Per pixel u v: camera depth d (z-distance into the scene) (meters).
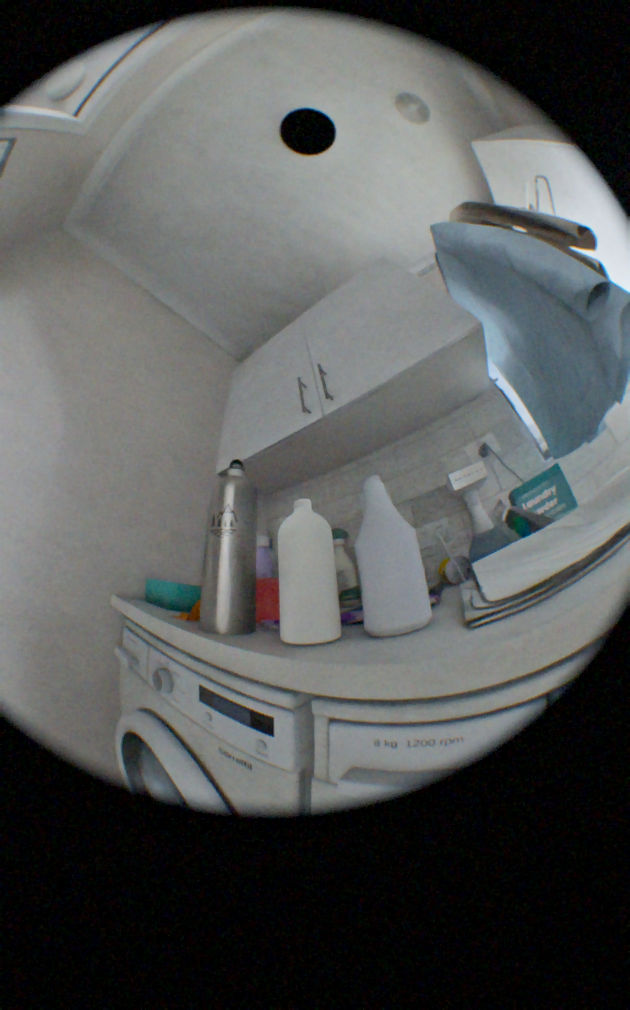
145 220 0.954
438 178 0.710
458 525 0.528
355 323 0.849
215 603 0.264
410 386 0.633
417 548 0.219
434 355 0.549
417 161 0.667
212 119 0.565
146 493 0.726
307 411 0.770
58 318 0.691
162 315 1.231
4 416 0.427
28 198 0.398
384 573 0.204
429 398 0.670
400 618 0.163
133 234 1.002
